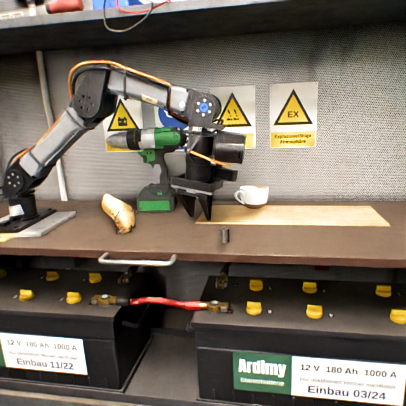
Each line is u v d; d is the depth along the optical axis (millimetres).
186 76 1003
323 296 811
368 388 703
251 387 751
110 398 807
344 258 614
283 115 983
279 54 945
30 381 857
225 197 1074
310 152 996
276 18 797
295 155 1005
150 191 946
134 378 874
